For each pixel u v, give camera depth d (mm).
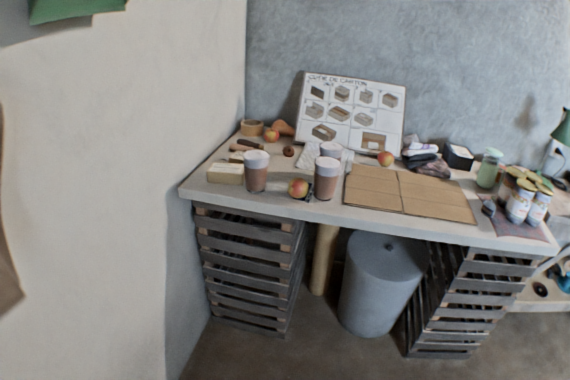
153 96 732
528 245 721
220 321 1328
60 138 453
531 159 1180
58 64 401
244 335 1313
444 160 1182
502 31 944
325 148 927
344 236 1681
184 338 1119
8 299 220
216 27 978
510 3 860
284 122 1296
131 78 626
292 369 1169
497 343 1188
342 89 1199
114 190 647
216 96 1116
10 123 327
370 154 1159
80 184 530
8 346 317
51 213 454
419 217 836
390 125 1161
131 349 746
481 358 1130
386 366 1170
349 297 1250
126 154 672
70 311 507
